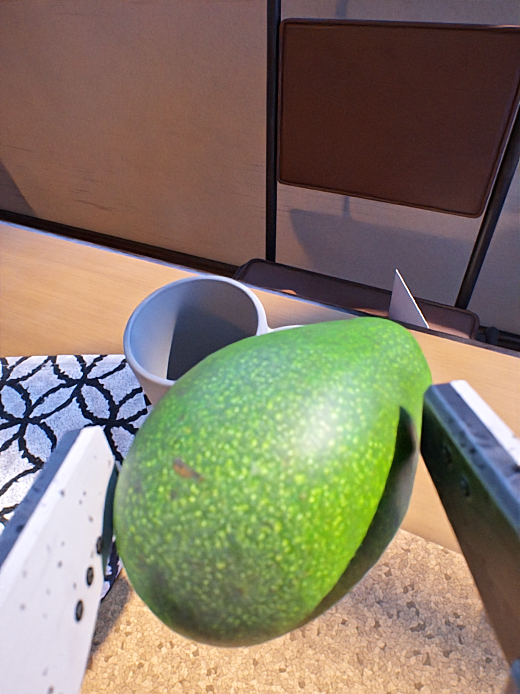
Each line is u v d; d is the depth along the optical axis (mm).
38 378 345
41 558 69
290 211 1026
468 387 90
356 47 545
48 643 67
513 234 831
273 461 79
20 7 919
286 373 91
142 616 235
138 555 81
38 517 73
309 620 87
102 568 89
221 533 76
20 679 60
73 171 1258
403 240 950
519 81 493
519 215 798
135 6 813
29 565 66
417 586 229
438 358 318
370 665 211
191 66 857
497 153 543
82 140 1146
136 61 900
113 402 323
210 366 98
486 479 69
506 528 63
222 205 1106
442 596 225
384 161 608
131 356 233
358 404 90
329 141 628
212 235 1208
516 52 479
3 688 56
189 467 80
